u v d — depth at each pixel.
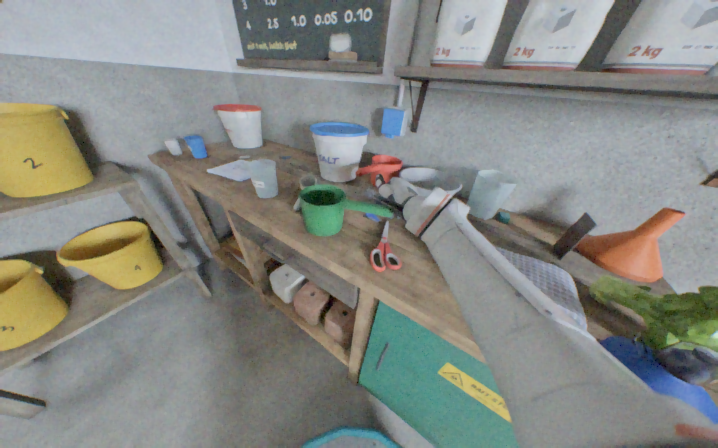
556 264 0.508
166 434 0.791
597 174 0.566
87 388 0.887
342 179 0.831
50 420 0.802
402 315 0.441
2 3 0.630
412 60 0.678
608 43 0.458
